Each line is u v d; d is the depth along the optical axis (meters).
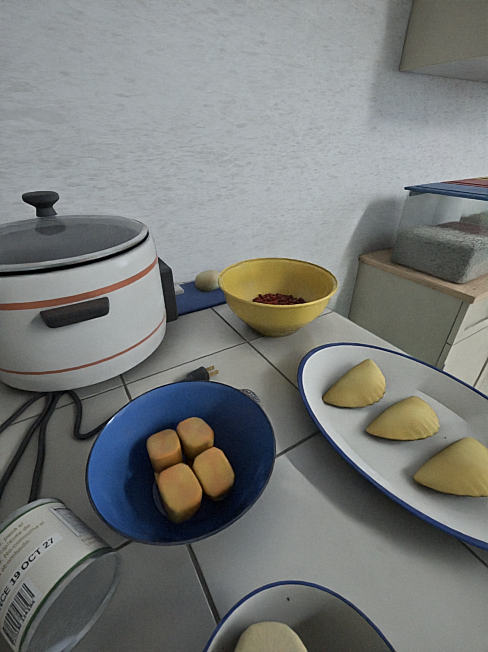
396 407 0.359
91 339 0.368
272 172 0.752
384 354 0.441
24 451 0.337
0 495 0.292
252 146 0.696
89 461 0.254
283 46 0.636
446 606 0.227
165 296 0.495
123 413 0.303
